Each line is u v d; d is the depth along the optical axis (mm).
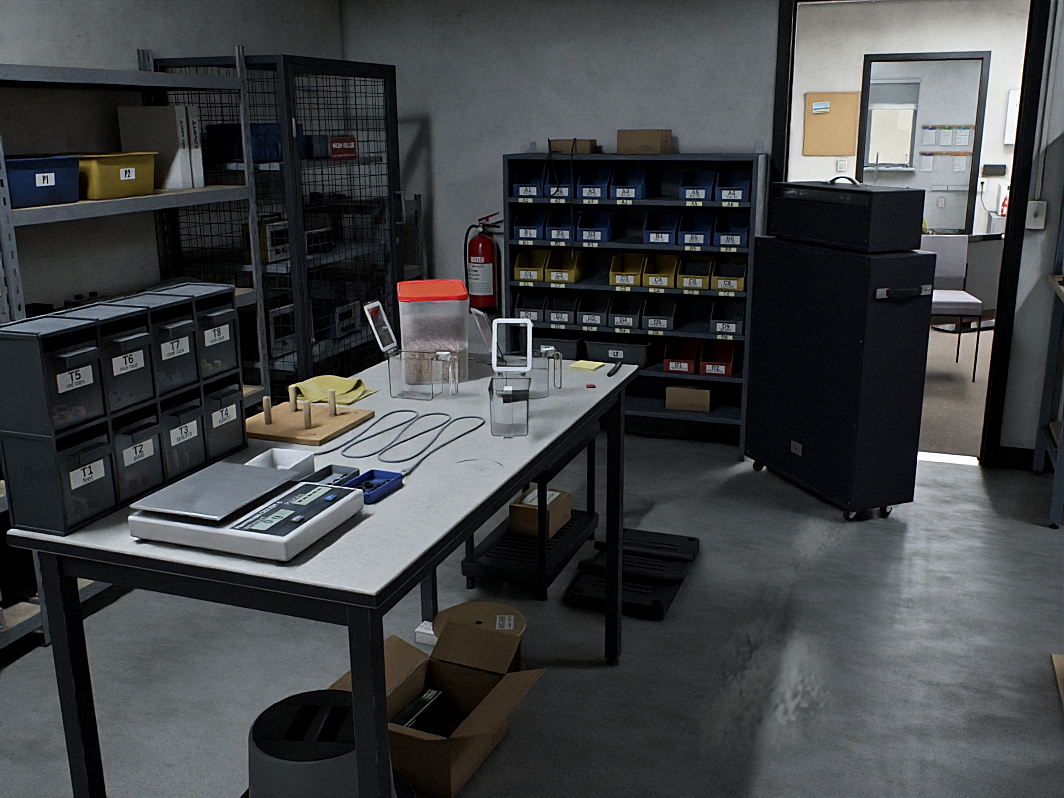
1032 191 4391
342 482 1891
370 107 5359
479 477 1955
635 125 4906
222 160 4142
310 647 3149
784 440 4412
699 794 2449
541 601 3438
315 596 1520
